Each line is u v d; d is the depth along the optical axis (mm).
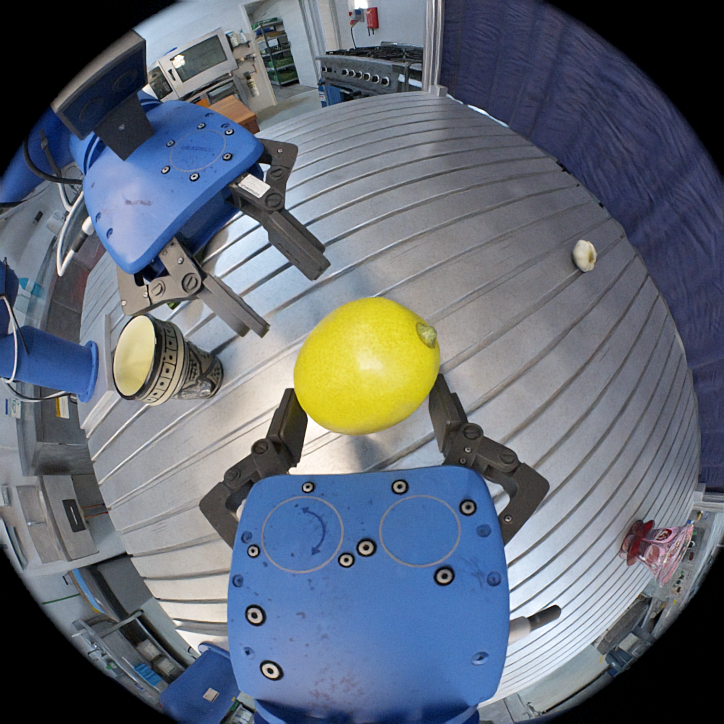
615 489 187
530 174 306
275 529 69
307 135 360
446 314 265
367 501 77
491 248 266
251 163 88
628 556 121
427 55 270
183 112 58
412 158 315
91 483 754
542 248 263
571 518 186
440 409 122
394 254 272
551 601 155
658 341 216
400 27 561
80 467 630
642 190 155
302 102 1951
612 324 231
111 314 309
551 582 167
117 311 307
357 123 360
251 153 84
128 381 161
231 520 85
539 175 300
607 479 188
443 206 286
